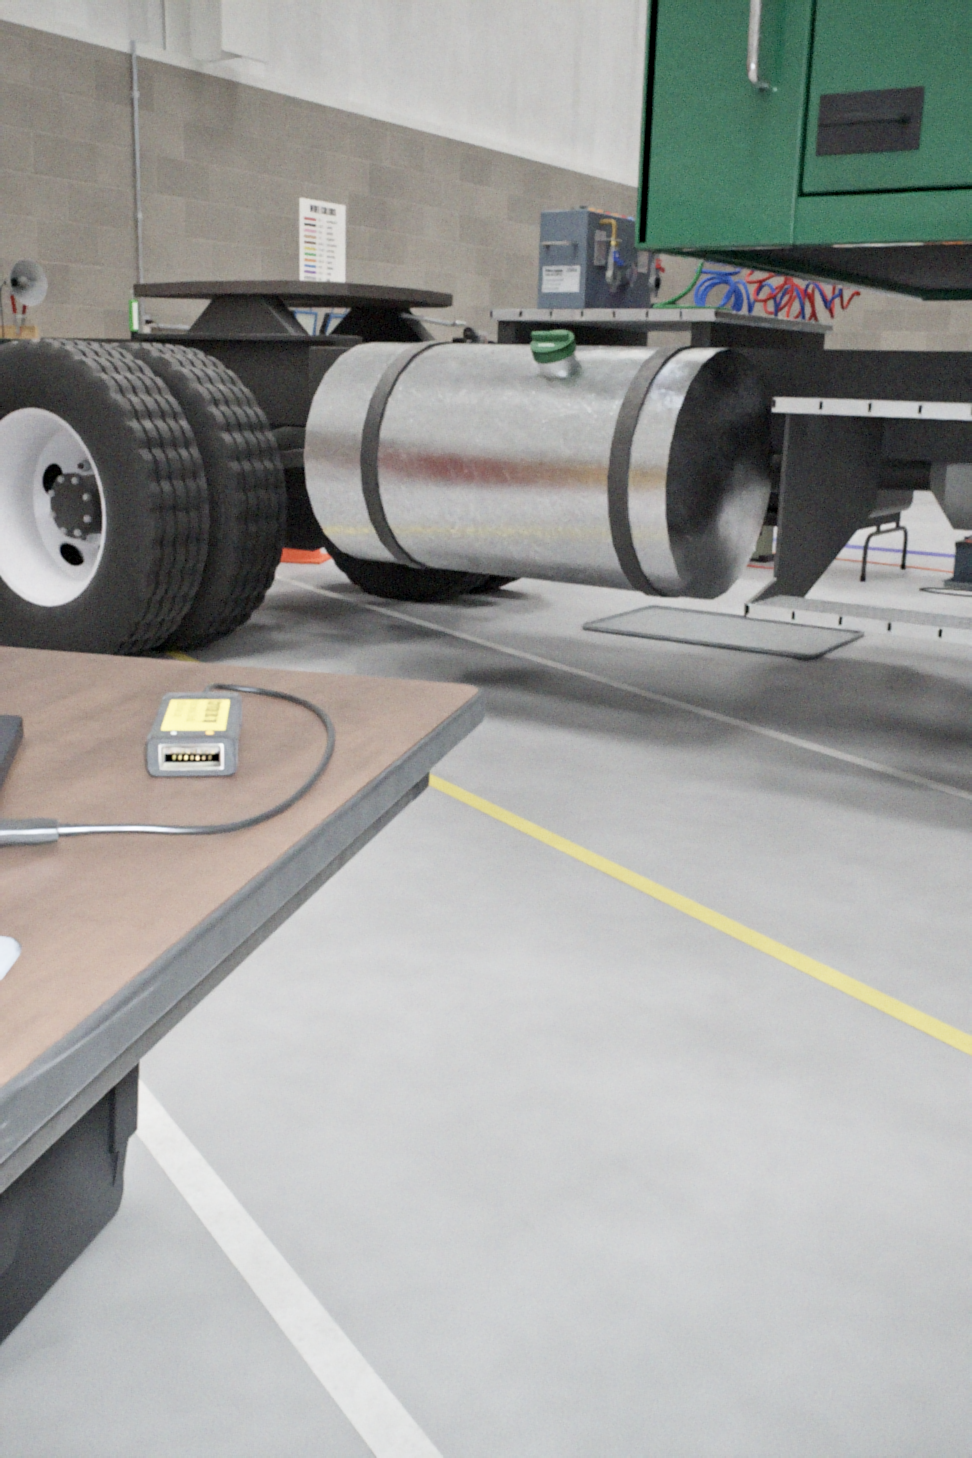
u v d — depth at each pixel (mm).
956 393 3515
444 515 3663
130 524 4105
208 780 663
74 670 892
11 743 667
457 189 9810
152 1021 456
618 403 3351
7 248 6899
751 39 2942
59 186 7092
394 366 3763
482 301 10268
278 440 5172
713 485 3364
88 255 7306
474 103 10034
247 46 7602
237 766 688
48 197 7048
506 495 3519
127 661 923
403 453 3666
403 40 9272
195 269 7929
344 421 3772
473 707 840
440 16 9554
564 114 10959
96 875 536
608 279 4275
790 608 3035
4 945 466
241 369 4809
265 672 902
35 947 468
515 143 10555
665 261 12470
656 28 3133
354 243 9007
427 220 9588
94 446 4128
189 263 7885
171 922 492
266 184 8281
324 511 3896
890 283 4587
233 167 8045
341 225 8878
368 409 3728
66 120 7064
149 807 620
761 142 3049
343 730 762
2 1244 1303
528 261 10681
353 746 731
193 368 4453
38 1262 1419
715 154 3111
